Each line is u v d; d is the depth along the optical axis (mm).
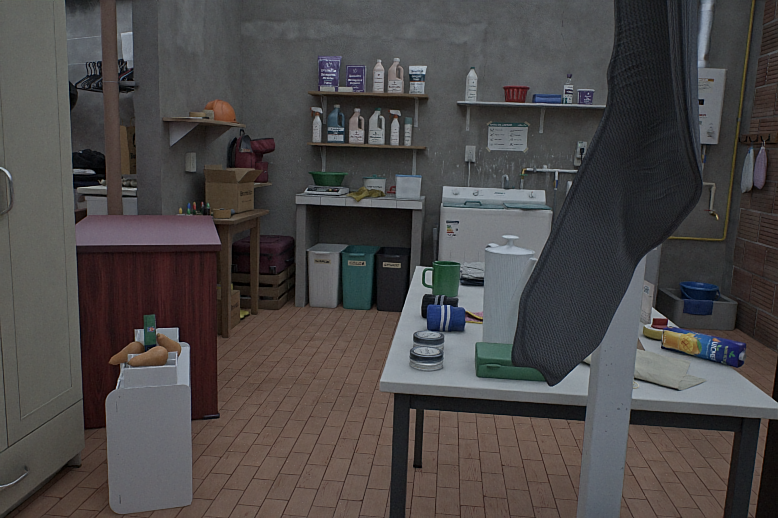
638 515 2125
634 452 2584
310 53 4935
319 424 2738
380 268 4660
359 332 4151
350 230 5126
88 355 2558
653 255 4276
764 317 4224
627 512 2141
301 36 4922
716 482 2364
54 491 2140
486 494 2221
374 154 5012
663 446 2648
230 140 4833
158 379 1989
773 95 4252
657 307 4938
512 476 2353
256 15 4928
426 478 2316
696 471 2443
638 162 408
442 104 4903
